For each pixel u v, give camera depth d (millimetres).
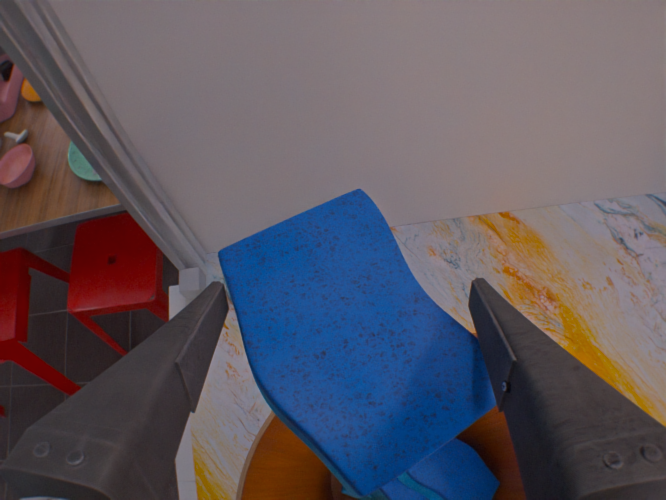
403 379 136
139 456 85
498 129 533
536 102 488
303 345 140
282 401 130
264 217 658
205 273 715
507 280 690
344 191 624
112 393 95
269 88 429
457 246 720
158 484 92
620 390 596
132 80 382
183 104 427
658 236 708
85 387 97
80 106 349
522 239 719
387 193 644
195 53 370
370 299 150
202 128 465
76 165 838
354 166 573
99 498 71
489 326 127
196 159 512
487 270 699
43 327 1496
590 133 553
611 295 666
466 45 402
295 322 144
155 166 509
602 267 689
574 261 697
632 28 375
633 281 673
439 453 399
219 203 606
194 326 127
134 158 467
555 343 109
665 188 734
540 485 82
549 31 384
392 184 624
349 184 610
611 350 626
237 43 369
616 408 82
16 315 1057
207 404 629
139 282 1066
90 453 76
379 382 135
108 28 320
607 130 548
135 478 81
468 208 717
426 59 416
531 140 560
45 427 81
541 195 706
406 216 715
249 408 625
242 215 644
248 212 639
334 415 129
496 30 384
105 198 819
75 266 1095
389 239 164
